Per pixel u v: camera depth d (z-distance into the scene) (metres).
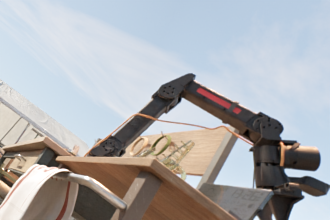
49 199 0.657
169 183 0.438
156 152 1.409
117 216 0.443
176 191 0.448
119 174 0.571
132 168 0.488
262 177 0.680
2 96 6.103
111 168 0.570
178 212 0.540
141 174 0.462
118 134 0.864
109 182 0.687
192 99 0.850
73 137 7.663
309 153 0.655
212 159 1.048
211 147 1.104
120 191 0.696
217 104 0.793
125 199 0.455
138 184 0.451
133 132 0.849
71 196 0.540
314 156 0.650
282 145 0.681
